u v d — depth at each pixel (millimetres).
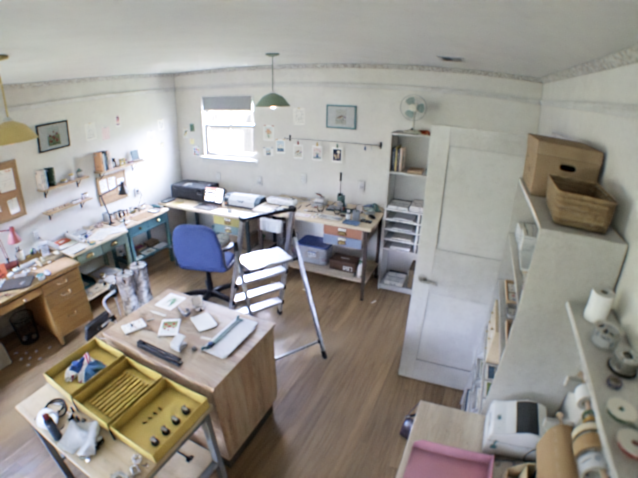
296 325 3593
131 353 2020
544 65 2036
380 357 3164
